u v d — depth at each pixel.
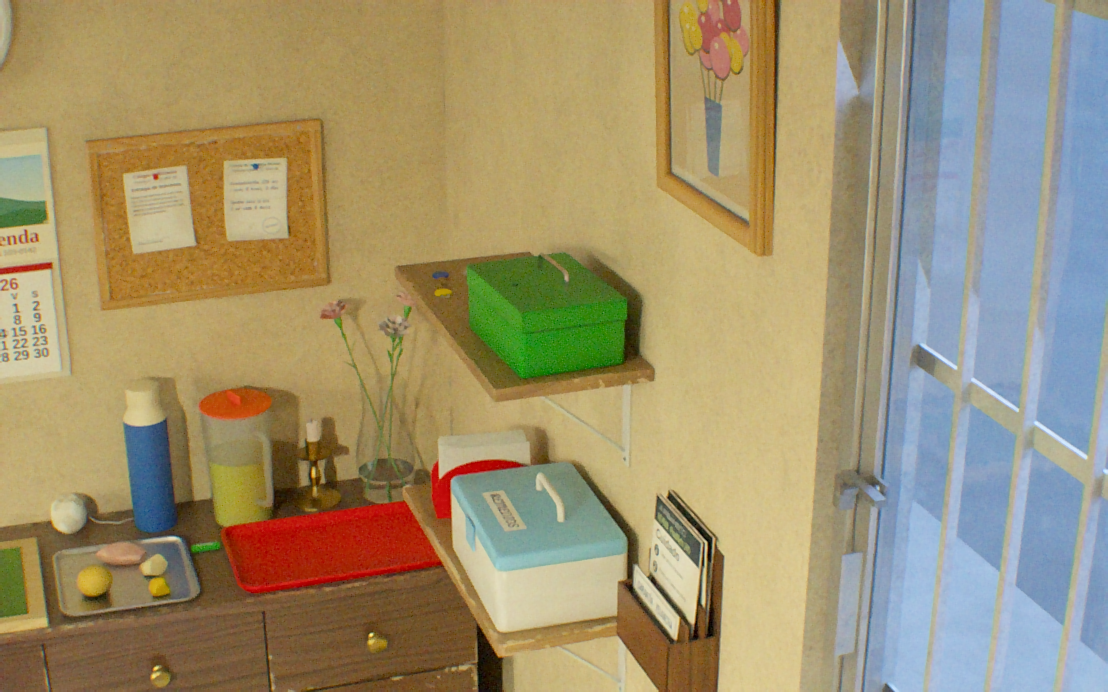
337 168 2.921
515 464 2.534
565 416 2.508
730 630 2.002
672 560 2.075
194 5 2.741
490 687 3.141
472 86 2.765
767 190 1.741
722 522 1.987
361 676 2.838
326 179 2.922
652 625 2.058
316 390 3.055
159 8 2.724
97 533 2.924
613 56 2.138
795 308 1.734
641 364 2.146
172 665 2.717
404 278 2.459
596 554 2.226
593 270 2.312
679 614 2.064
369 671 2.840
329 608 2.773
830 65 1.593
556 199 2.425
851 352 1.682
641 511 2.246
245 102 2.827
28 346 2.840
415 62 2.898
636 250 2.147
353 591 2.762
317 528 2.940
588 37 2.216
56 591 2.731
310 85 2.853
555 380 2.098
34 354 2.848
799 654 1.823
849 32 1.572
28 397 2.884
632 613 2.121
